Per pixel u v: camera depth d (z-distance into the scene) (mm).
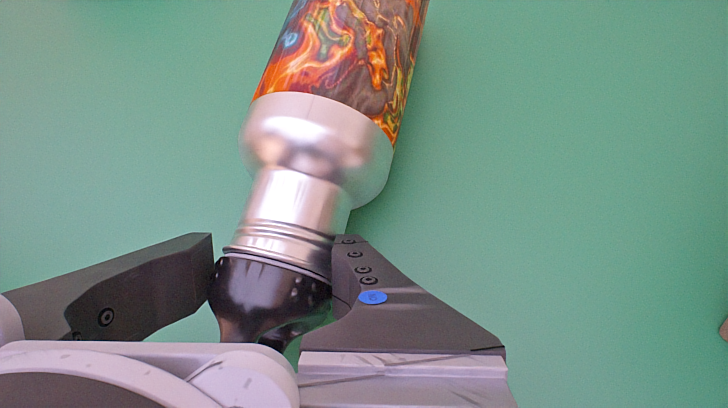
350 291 122
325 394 68
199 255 143
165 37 287
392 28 169
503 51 229
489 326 165
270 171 151
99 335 108
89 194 233
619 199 180
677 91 199
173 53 277
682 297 158
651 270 164
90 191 234
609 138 194
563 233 177
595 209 180
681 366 148
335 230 152
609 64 213
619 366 151
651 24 220
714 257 163
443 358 74
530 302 167
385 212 196
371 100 155
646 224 173
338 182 152
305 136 142
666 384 146
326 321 177
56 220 229
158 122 250
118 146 247
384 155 160
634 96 202
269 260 135
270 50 262
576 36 225
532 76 218
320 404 65
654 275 163
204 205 216
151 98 261
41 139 261
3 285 215
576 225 178
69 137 257
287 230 140
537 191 188
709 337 151
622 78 208
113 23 305
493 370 72
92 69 284
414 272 181
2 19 334
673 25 217
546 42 226
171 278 131
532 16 237
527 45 228
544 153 196
